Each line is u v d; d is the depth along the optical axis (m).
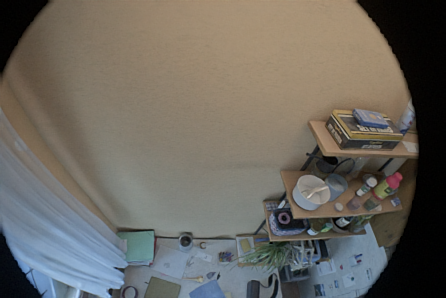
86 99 0.622
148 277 1.470
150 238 1.501
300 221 0.983
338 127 0.580
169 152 0.826
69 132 0.737
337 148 0.576
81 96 0.612
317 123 0.659
